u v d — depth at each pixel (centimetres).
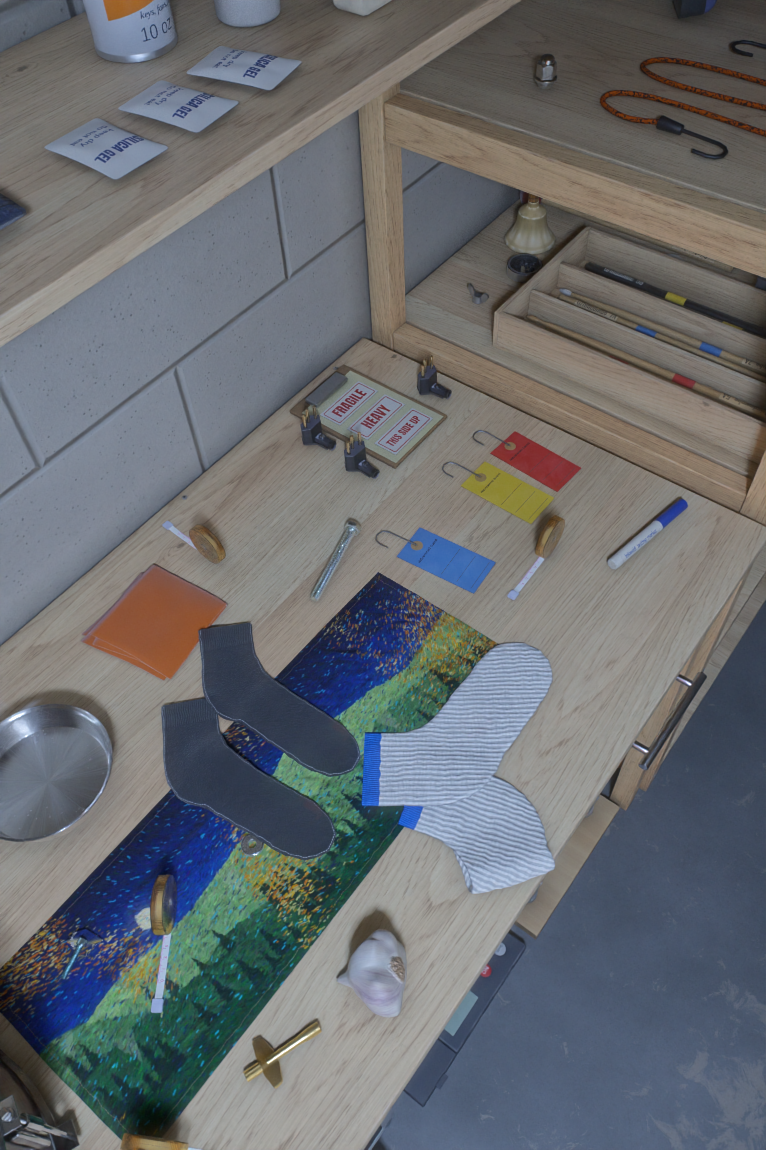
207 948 85.3
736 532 112.5
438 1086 148.6
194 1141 76.1
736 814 177.6
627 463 120.2
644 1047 153.9
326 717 98.6
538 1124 147.9
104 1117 77.3
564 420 126.3
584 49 115.6
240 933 86.0
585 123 104.6
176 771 95.4
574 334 131.9
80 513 107.4
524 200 152.6
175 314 104.4
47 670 104.4
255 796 93.0
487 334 135.5
